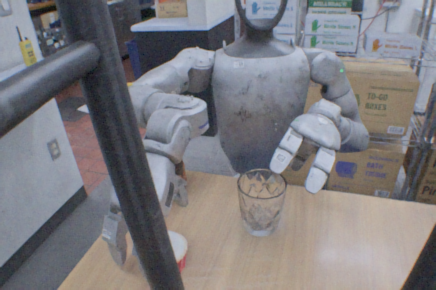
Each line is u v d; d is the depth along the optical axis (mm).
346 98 657
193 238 514
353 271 436
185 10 2506
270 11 1306
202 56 633
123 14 4736
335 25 1248
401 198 1528
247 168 744
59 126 1744
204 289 430
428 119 1285
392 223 508
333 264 450
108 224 409
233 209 568
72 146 2656
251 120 660
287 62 617
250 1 1312
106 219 411
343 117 687
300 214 545
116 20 4593
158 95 478
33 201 1619
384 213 530
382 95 1335
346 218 528
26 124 1522
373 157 1496
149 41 2355
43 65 113
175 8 2520
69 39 147
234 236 512
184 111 433
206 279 444
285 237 502
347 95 656
